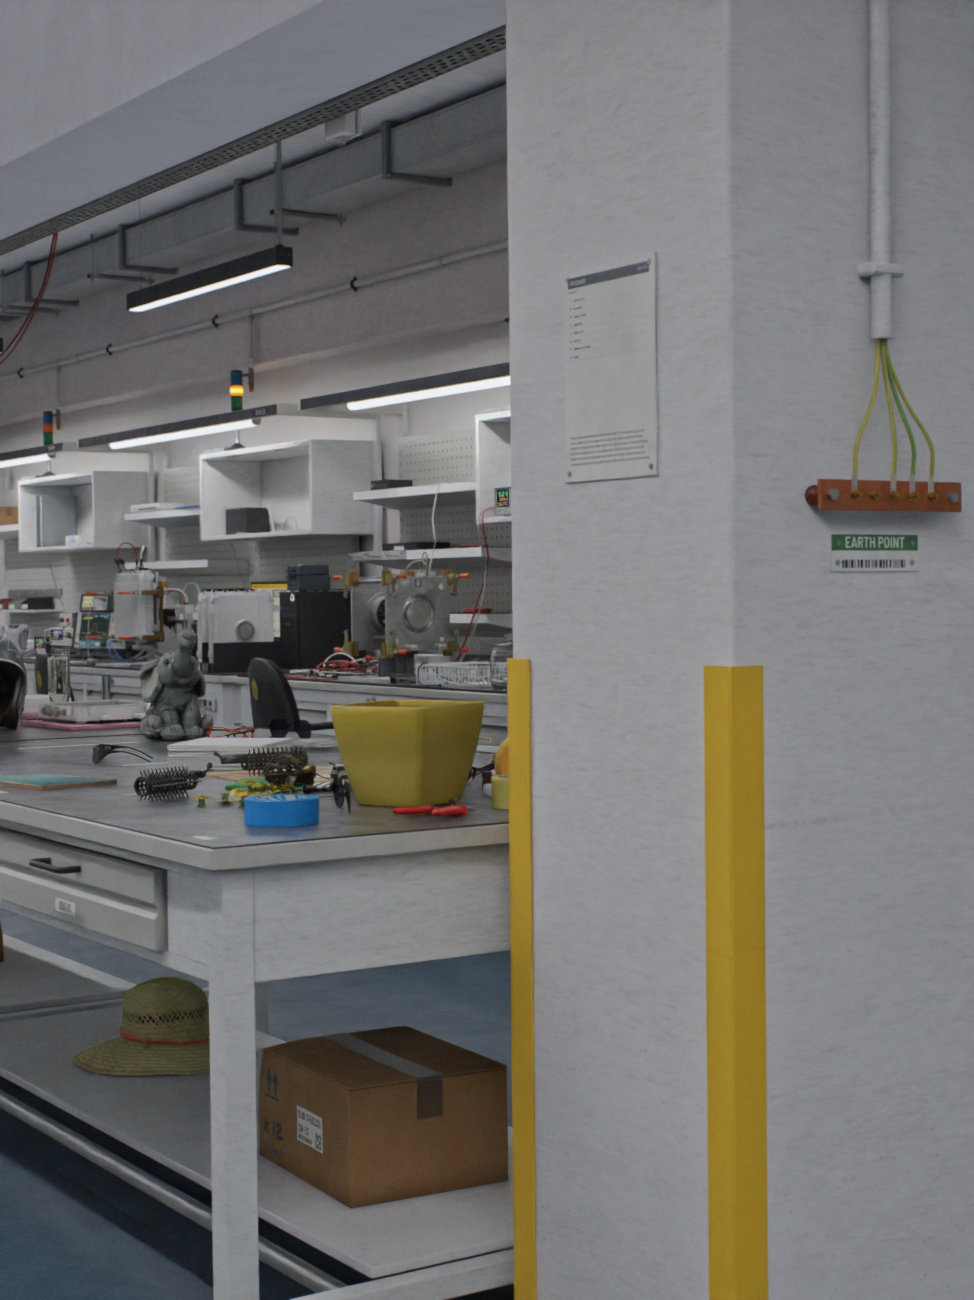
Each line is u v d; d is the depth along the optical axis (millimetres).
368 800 3330
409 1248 3129
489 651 8518
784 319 2635
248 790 3395
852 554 2704
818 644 2676
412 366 9183
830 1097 2701
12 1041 4619
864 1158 2737
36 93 5072
